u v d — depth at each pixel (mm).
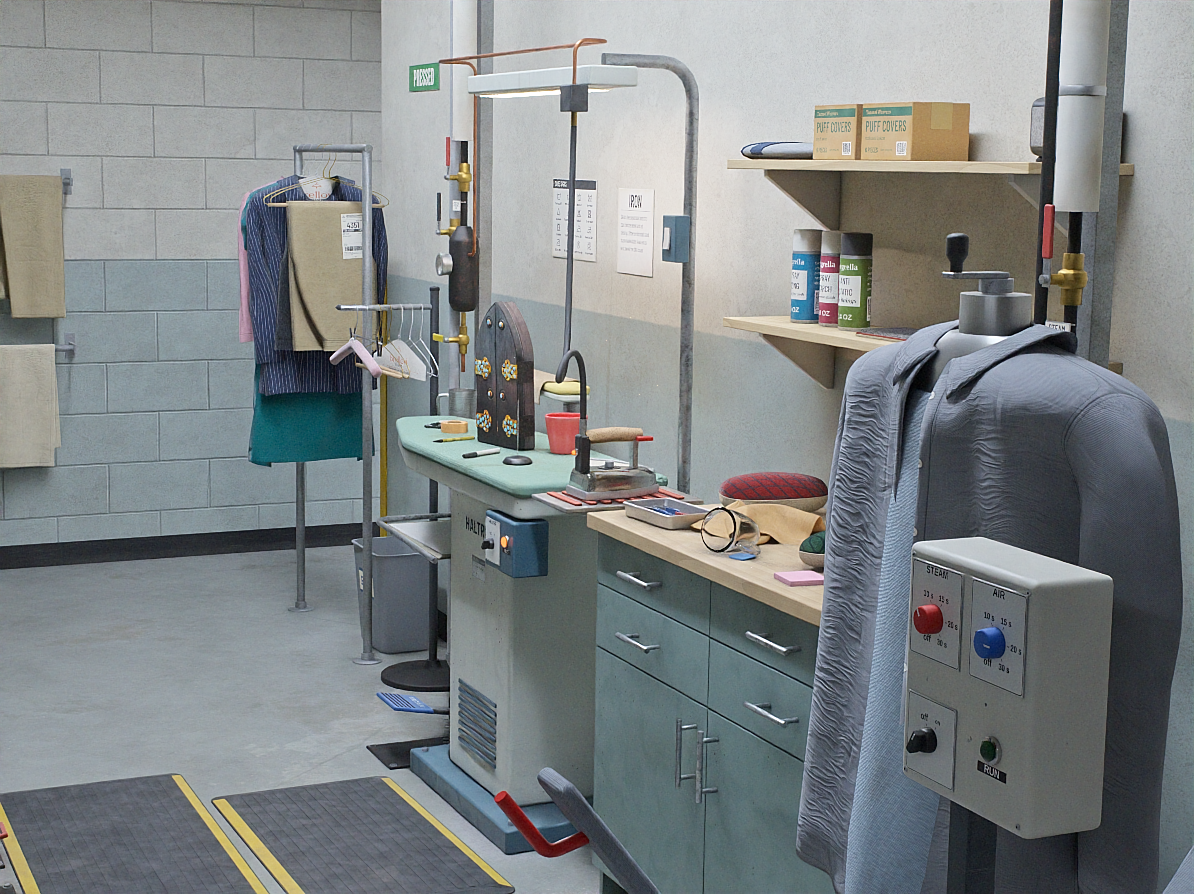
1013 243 3582
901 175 3910
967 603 2022
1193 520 3176
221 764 5189
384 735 5472
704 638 3704
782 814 3456
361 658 6262
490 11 5514
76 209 7502
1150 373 3255
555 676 4685
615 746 4105
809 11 4208
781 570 3578
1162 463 2242
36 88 7379
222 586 7336
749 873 3581
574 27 5352
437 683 5946
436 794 4970
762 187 4430
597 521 4089
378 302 6687
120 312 7627
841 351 4149
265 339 6538
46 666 6154
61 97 7422
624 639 3935
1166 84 3189
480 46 5518
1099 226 3016
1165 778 3268
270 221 6508
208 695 5850
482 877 4371
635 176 5039
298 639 6547
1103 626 1953
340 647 6448
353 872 4390
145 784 4981
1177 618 2159
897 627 2456
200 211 7703
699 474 4783
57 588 7259
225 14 7638
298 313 6459
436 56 6377
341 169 7920
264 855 4499
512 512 4403
